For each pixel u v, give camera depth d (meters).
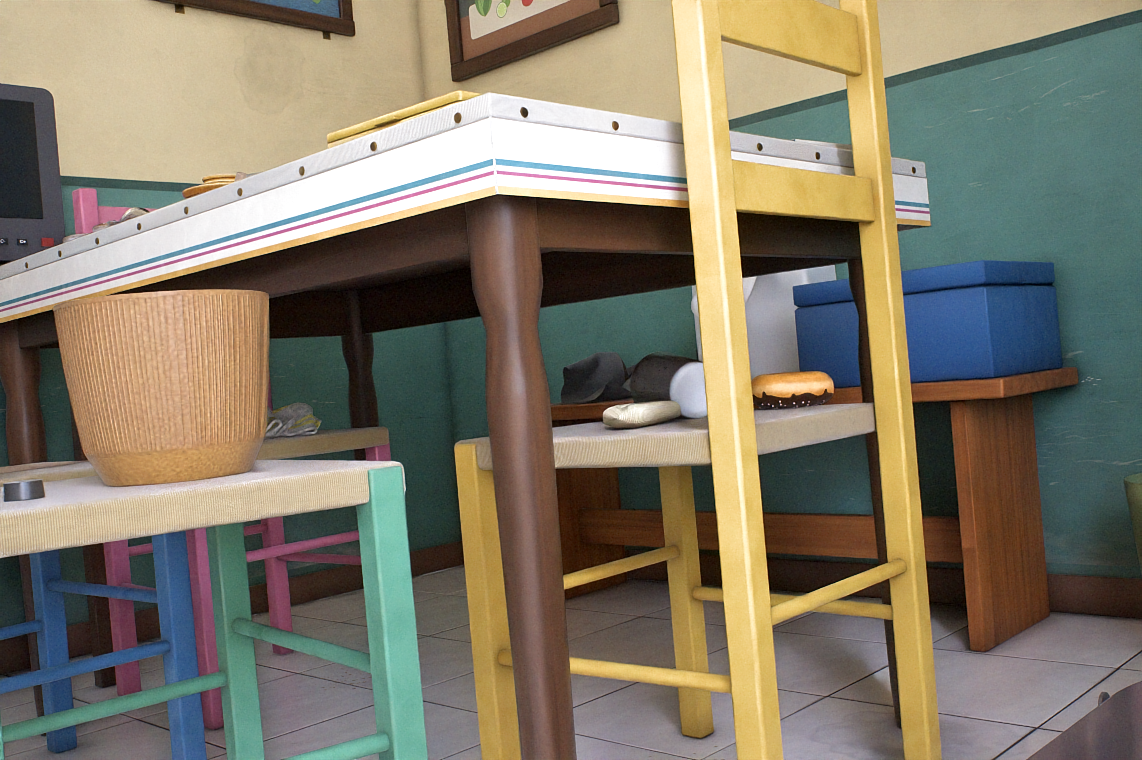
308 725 1.788
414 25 3.239
